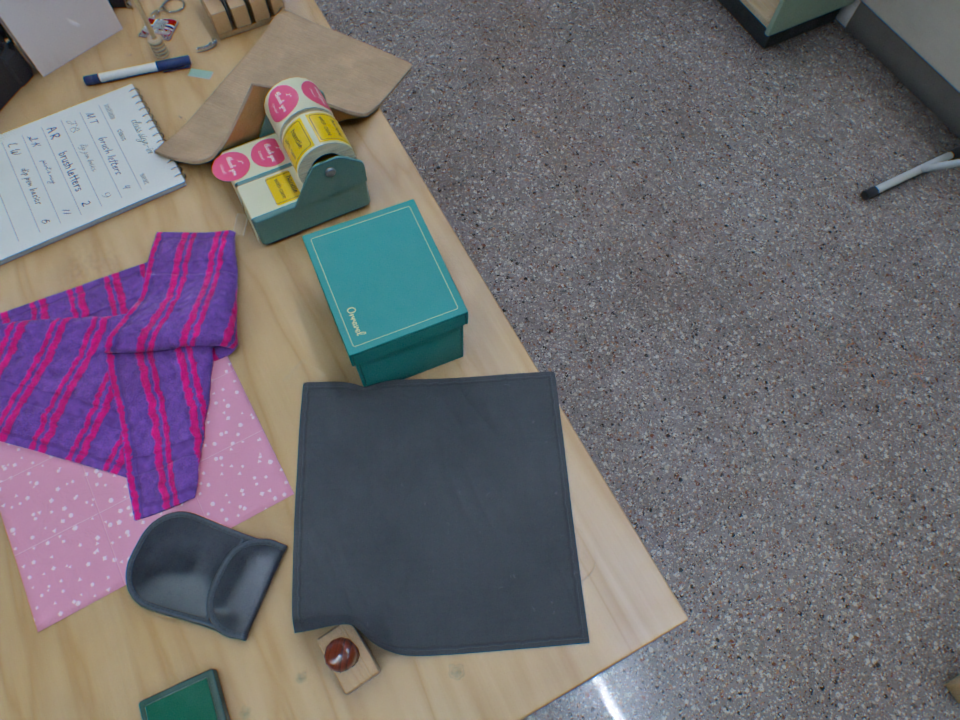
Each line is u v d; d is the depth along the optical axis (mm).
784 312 1844
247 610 632
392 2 2316
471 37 2254
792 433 1701
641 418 1710
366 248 686
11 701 609
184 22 965
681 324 1823
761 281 1883
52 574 654
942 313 1852
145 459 692
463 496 691
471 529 678
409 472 701
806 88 2187
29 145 858
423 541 672
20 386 720
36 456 701
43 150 856
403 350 682
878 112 2150
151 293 772
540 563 665
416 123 2096
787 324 1829
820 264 1910
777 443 1689
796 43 2271
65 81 915
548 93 2157
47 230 806
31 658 623
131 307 753
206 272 782
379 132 889
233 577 638
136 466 690
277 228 791
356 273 673
